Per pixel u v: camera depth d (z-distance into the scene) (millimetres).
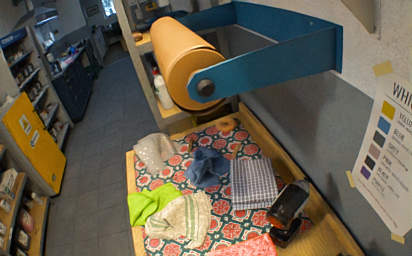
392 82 265
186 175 832
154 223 649
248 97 1006
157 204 710
